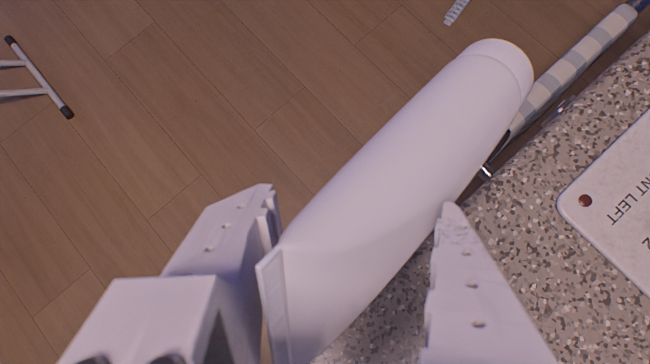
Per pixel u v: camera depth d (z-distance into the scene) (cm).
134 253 127.4
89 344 6.4
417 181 11.3
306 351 11.1
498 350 6.9
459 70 15.0
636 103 34.5
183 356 6.1
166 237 127.9
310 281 9.4
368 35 138.9
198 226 11.1
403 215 10.8
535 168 33.9
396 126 12.7
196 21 144.1
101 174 133.7
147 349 6.2
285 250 8.6
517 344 7.0
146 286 7.4
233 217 11.3
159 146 134.6
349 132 131.8
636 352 30.4
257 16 143.1
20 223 131.7
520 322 7.4
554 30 135.2
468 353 6.9
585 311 31.3
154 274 125.6
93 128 137.5
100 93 140.2
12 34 147.5
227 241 10.3
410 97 133.1
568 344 30.8
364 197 10.2
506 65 15.6
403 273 32.7
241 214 11.4
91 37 145.2
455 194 13.0
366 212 10.0
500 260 32.4
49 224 131.1
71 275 127.0
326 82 136.0
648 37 36.0
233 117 135.3
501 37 135.8
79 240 129.3
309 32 140.5
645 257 31.2
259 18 142.8
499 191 33.6
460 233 9.9
